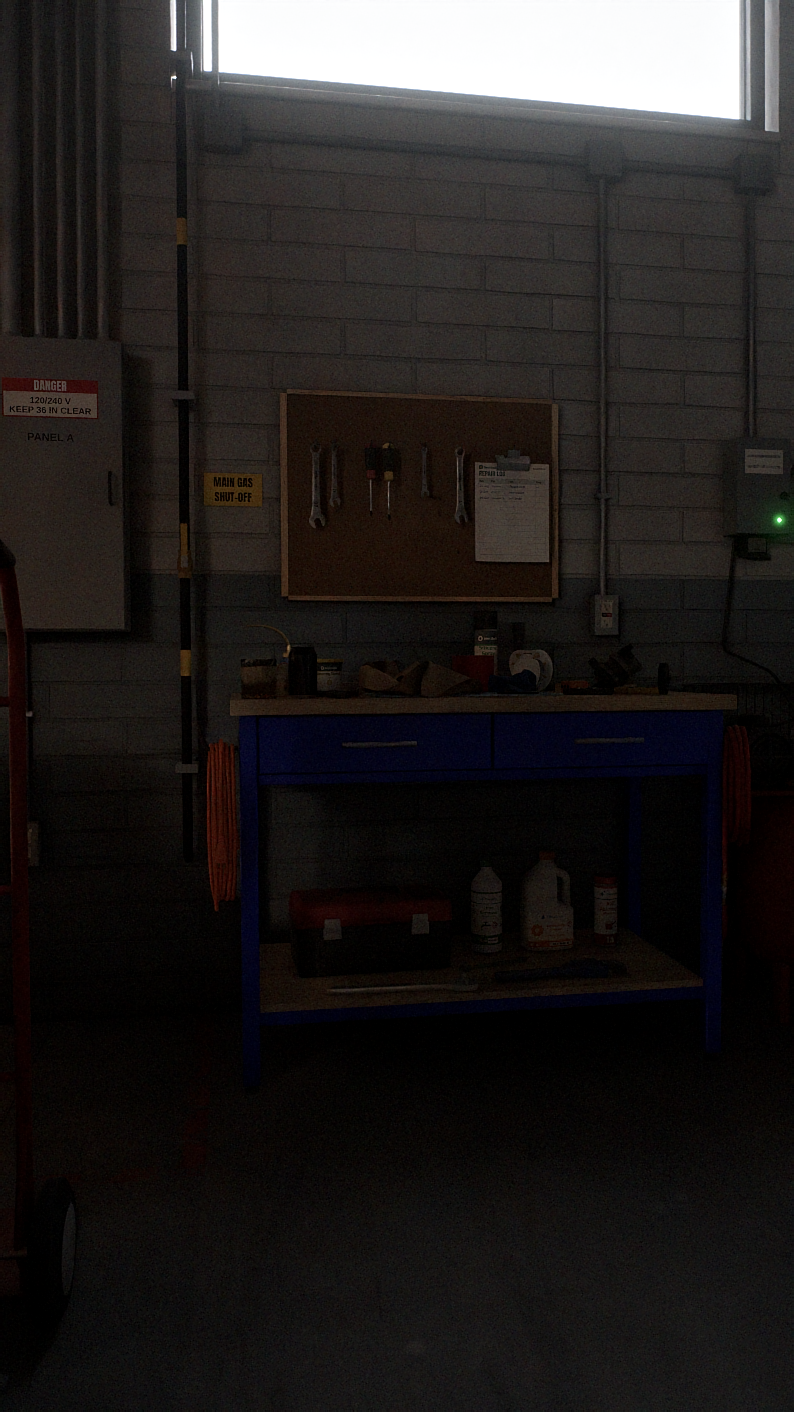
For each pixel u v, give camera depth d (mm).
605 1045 2569
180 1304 1524
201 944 2813
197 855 2804
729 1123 2124
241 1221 1756
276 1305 1522
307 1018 2313
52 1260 1411
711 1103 2222
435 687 2340
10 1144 2043
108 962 2773
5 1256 1477
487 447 2881
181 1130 2105
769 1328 1460
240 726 2250
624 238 2956
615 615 2933
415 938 2547
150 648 2769
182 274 2673
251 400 2793
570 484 2949
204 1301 1532
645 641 3001
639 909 2947
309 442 2799
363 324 2838
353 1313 1502
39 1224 1428
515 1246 1676
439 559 2868
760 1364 1384
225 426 2787
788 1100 2234
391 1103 2233
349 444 2817
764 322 3035
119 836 2768
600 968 2481
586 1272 1602
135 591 2757
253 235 2782
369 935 2520
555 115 2896
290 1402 1318
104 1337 1448
